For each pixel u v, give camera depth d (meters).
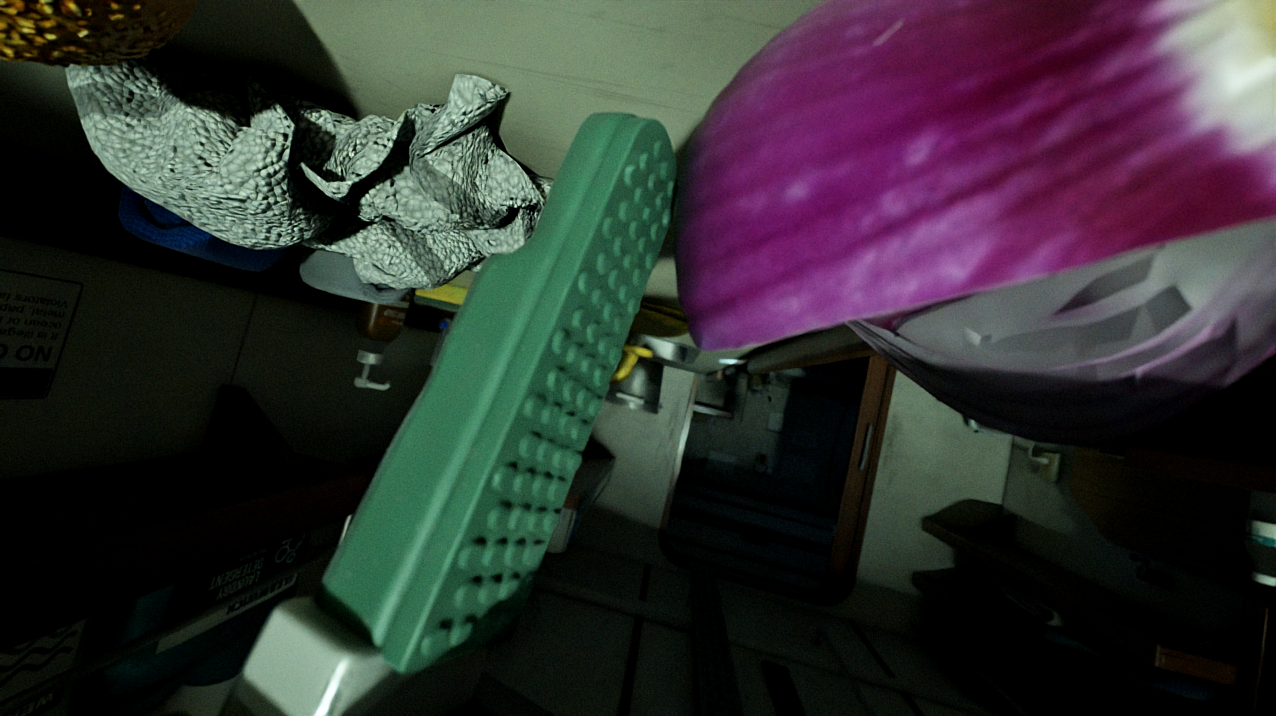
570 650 1.610
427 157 0.130
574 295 0.057
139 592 0.367
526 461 0.055
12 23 0.073
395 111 0.147
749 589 2.450
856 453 2.509
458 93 0.118
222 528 0.427
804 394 4.659
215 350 0.548
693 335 0.068
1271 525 0.962
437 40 0.106
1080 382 0.057
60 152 0.342
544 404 0.056
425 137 0.125
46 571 0.306
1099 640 1.459
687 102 0.107
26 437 0.403
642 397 1.518
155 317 0.479
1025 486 2.261
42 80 0.195
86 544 0.327
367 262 0.188
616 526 2.537
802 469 4.919
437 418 0.053
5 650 0.318
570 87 0.112
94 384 0.442
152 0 0.080
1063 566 1.962
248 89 0.134
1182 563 1.506
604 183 0.060
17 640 0.300
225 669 0.521
